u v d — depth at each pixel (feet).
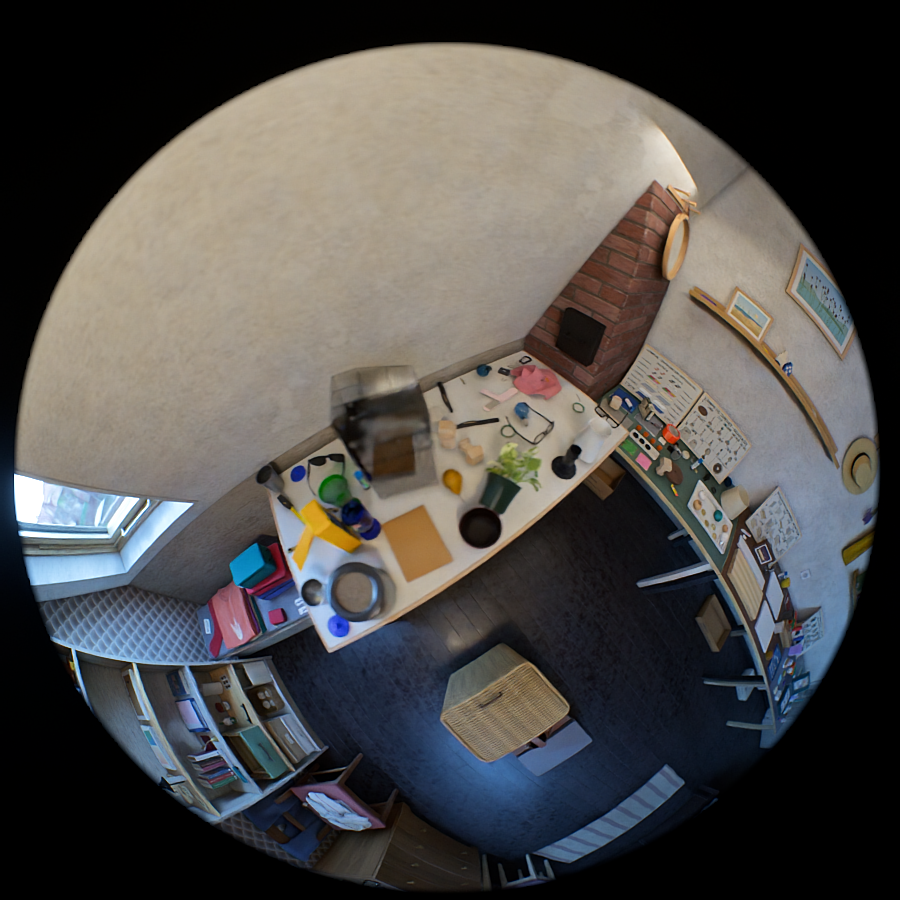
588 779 1.657
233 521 2.825
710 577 2.325
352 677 3.651
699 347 2.478
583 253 1.846
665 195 0.706
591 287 2.231
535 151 0.519
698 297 1.774
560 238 1.504
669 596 3.949
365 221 0.805
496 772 2.284
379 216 0.811
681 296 2.231
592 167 0.603
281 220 0.541
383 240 0.993
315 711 3.089
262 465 2.603
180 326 0.609
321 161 0.345
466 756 2.613
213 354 0.938
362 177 0.525
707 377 2.612
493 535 2.285
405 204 0.794
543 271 2.017
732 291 1.293
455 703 2.218
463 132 0.375
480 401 3.292
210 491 2.119
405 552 2.285
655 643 3.425
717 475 2.795
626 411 3.679
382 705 3.336
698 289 1.844
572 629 4.005
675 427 3.271
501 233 1.285
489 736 1.835
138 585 1.730
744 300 1.141
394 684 3.613
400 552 2.286
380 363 2.345
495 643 4.028
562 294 2.665
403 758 2.579
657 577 3.656
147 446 0.914
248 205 0.359
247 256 0.599
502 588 4.612
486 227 1.181
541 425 3.043
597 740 2.374
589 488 5.638
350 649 3.988
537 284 2.253
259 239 0.561
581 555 4.816
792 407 1.078
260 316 0.985
